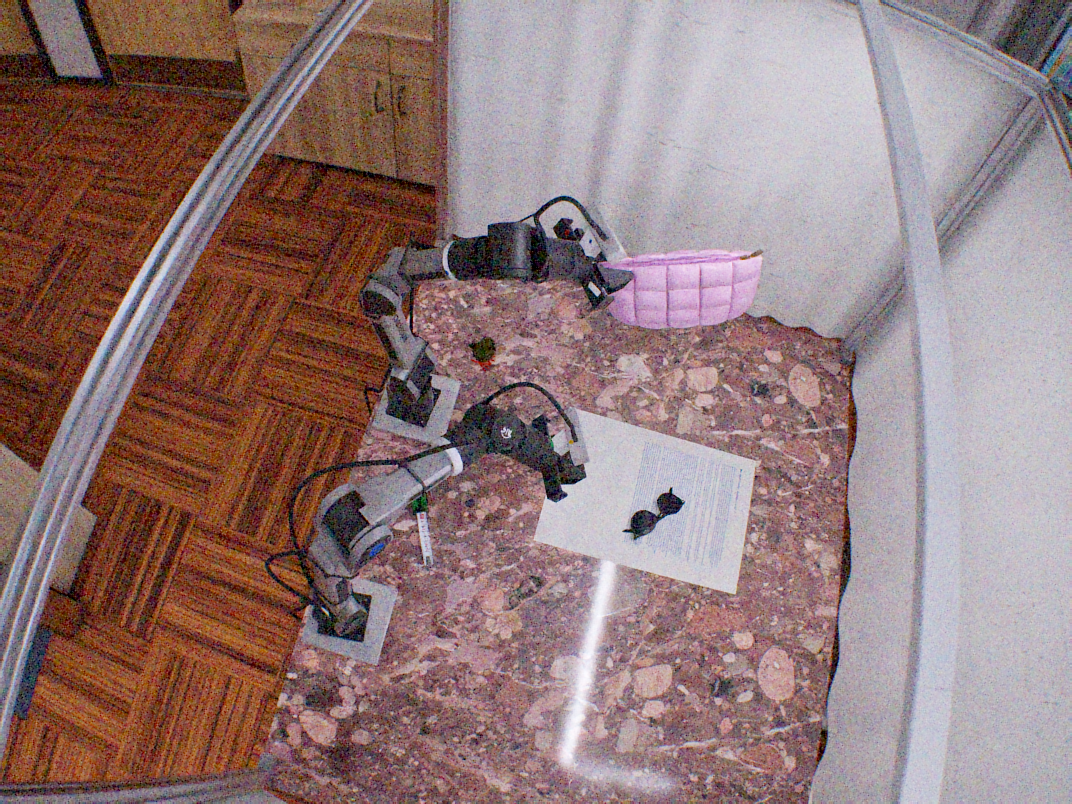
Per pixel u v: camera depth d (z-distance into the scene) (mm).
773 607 1335
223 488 2211
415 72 2241
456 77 1217
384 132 2542
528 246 888
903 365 1345
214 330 2459
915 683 406
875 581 1237
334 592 984
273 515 2193
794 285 1514
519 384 1056
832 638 1315
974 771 745
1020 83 835
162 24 2638
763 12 942
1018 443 880
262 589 2087
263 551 2139
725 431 1491
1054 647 675
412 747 1164
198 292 2524
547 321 1565
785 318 1611
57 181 2733
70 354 2358
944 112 992
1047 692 668
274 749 1131
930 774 377
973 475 994
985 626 855
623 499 1404
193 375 2374
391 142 2584
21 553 399
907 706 405
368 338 2502
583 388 1502
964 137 1012
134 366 488
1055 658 667
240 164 567
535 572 1326
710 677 1266
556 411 1473
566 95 1204
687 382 1533
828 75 1012
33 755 1724
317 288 2575
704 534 1388
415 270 981
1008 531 852
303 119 2556
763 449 1482
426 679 1220
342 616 1076
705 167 1280
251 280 2566
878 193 1202
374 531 888
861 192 1211
